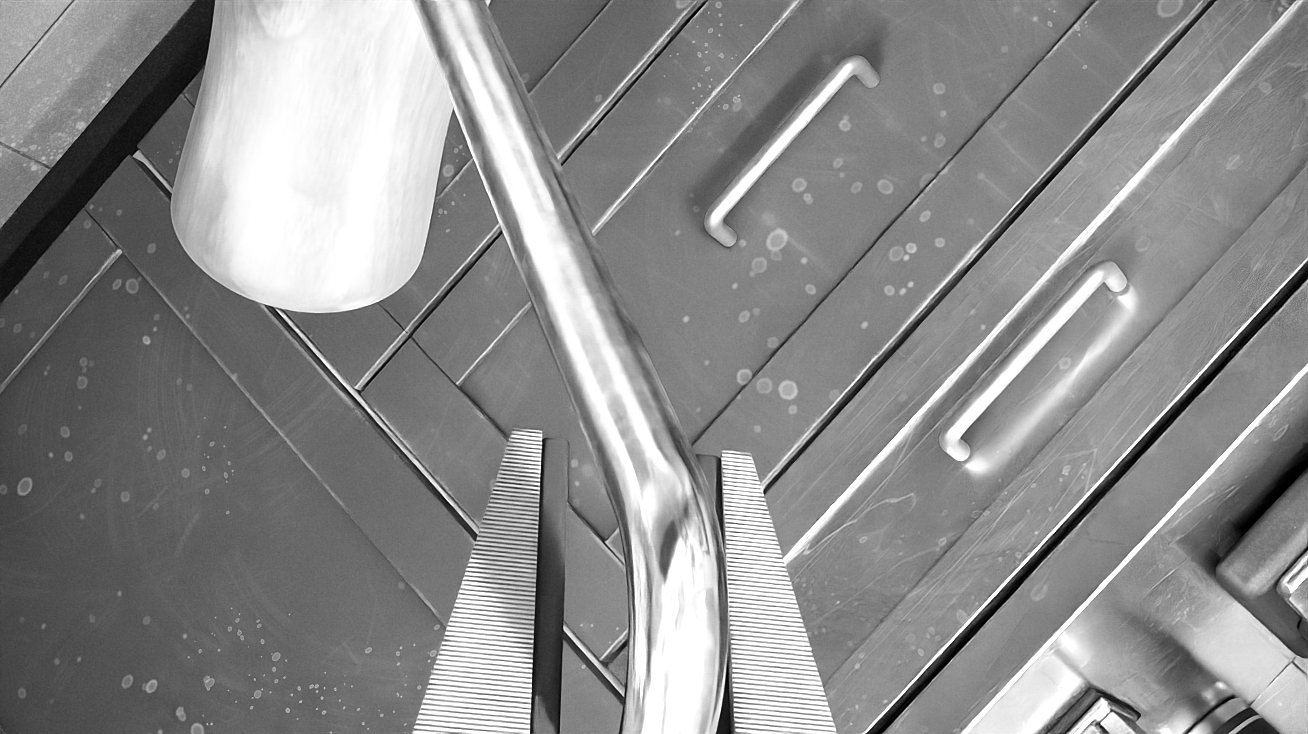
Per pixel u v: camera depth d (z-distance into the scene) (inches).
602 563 54.12
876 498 51.77
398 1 8.21
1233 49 50.77
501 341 57.25
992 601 50.00
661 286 55.69
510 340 57.15
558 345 5.55
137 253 62.93
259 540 58.81
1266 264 49.13
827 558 51.89
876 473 51.94
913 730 49.69
